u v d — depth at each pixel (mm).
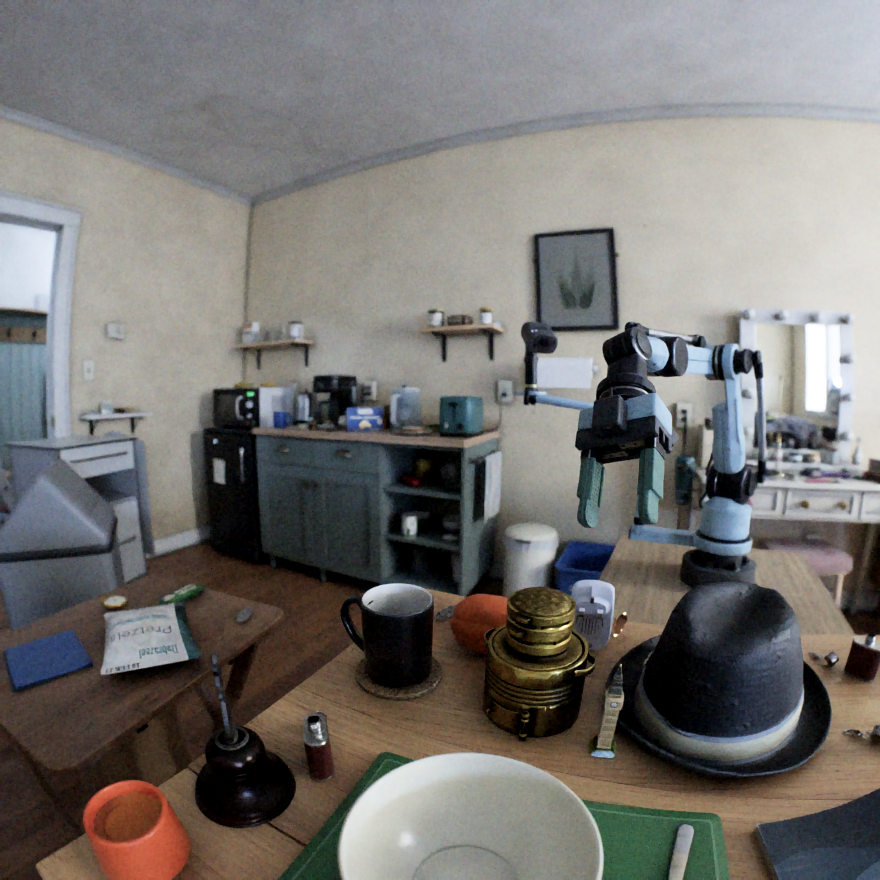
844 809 173
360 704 402
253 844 220
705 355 667
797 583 696
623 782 279
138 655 500
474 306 2375
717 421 717
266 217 3028
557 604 369
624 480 2090
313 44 1466
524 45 1479
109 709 414
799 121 1496
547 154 2117
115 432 1805
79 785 757
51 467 1075
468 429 1964
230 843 217
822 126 1442
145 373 2440
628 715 363
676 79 1537
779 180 1604
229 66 1533
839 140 1413
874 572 1475
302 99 1872
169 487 2629
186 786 263
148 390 2468
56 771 295
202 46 1364
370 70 1679
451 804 242
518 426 2316
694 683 303
